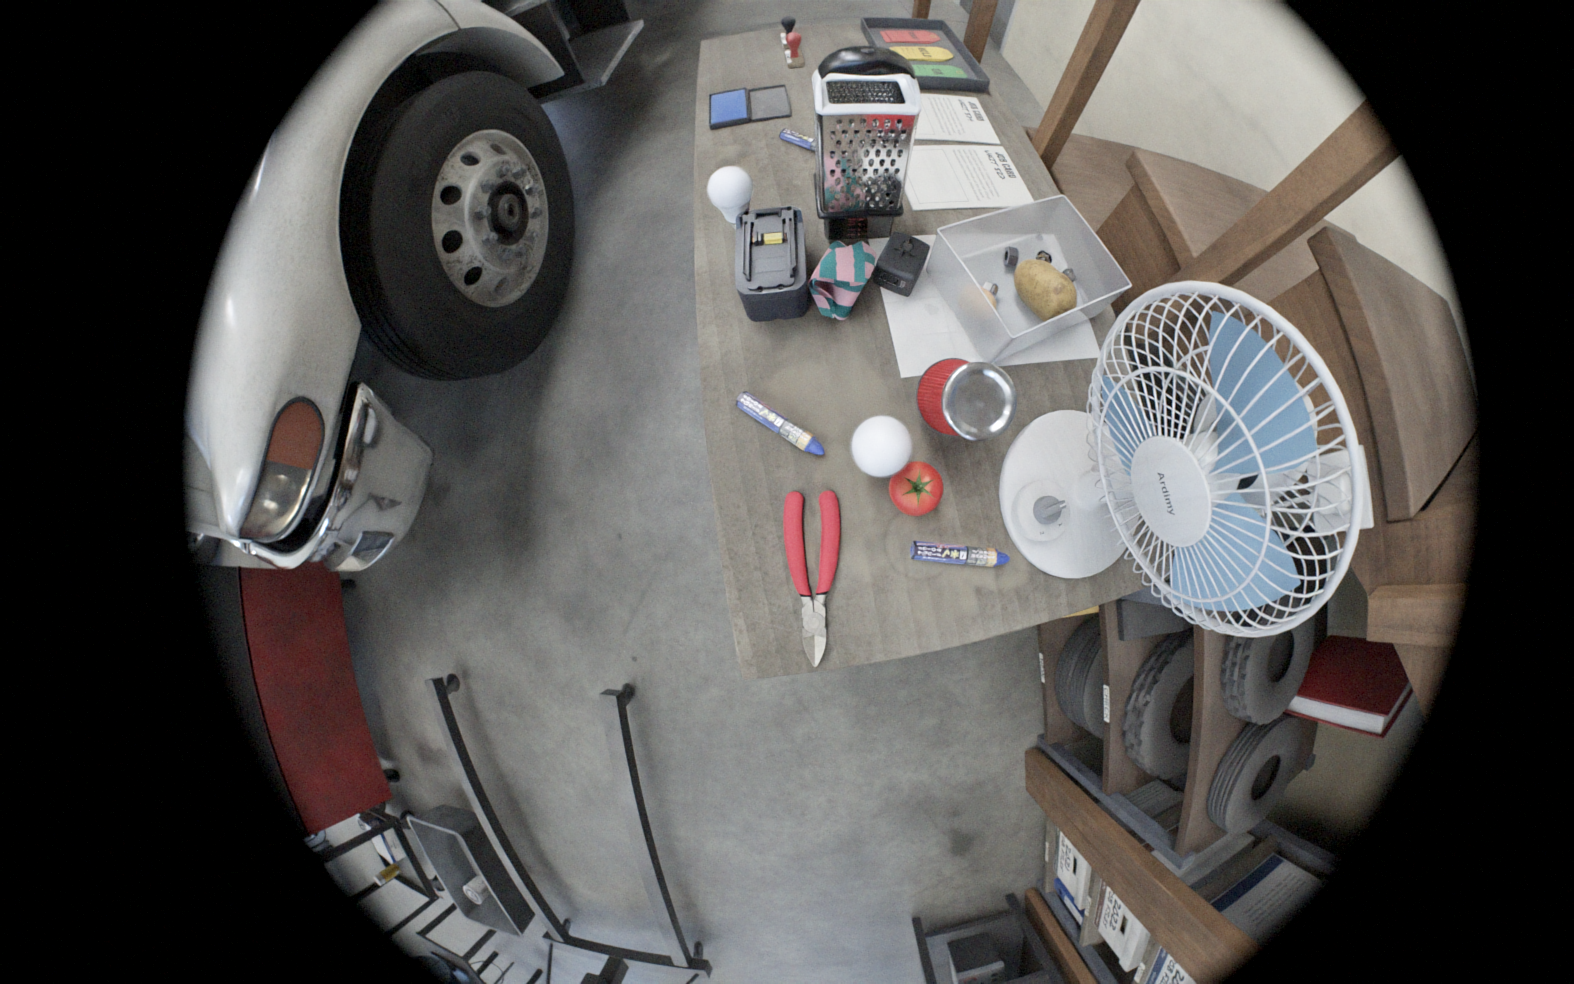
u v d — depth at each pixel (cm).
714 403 52.7
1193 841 45.5
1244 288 40.0
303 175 26.8
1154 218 46.6
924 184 58.2
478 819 106.4
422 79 79.0
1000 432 39.6
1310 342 26.9
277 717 53.0
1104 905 67.5
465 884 93.0
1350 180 13.1
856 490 51.1
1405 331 18.0
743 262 46.8
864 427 41.6
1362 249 19.4
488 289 103.7
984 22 59.8
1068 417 50.9
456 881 89.5
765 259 47.8
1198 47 65.6
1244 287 40.1
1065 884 92.9
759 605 49.0
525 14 72.6
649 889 96.9
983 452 51.9
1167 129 101.6
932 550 48.2
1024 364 53.8
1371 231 40.3
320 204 33.9
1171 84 87.4
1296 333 13.8
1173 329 50.0
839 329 54.3
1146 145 116.4
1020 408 52.8
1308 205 19.0
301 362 40.0
